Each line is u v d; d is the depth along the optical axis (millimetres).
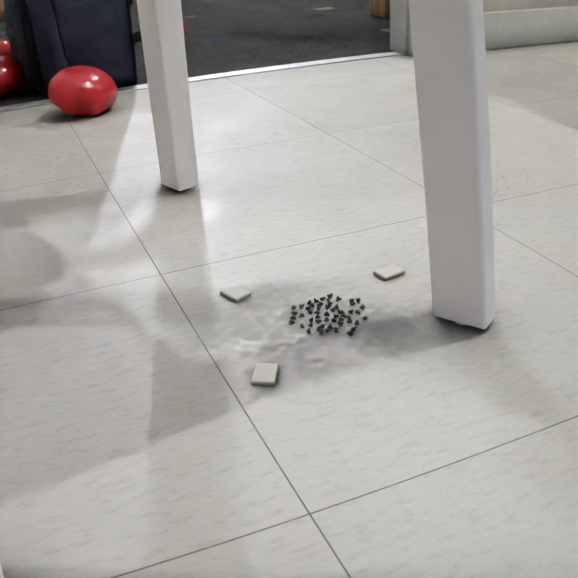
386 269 600
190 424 440
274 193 779
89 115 1115
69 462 413
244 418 443
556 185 764
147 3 702
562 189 753
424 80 460
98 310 571
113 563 345
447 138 467
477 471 390
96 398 468
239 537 358
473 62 437
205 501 381
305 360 495
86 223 733
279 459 408
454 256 500
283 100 1144
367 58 1417
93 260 654
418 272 601
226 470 402
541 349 491
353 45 1563
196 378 483
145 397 466
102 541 358
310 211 729
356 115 1044
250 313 556
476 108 448
